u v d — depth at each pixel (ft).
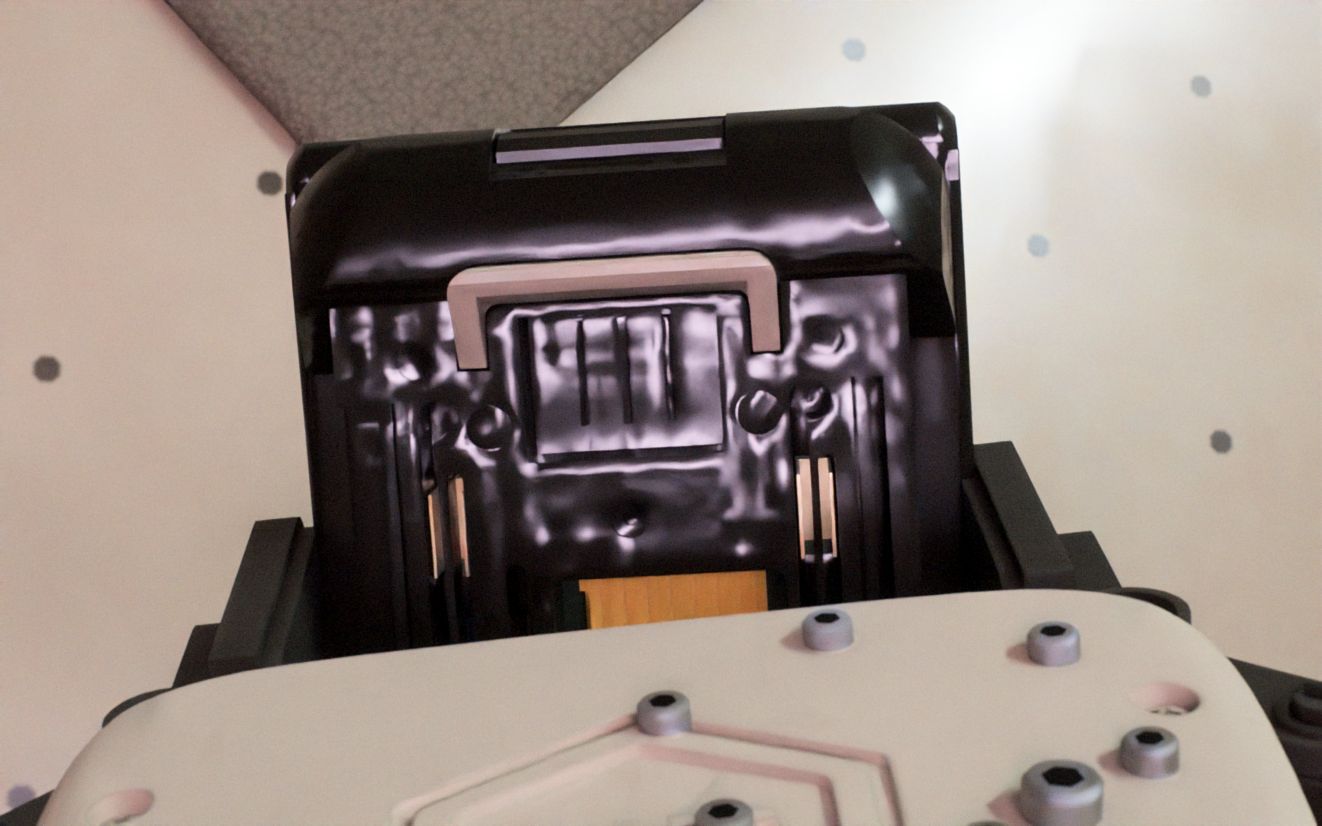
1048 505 2.089
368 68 2.005
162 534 1.894
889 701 0.606
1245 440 2.152
